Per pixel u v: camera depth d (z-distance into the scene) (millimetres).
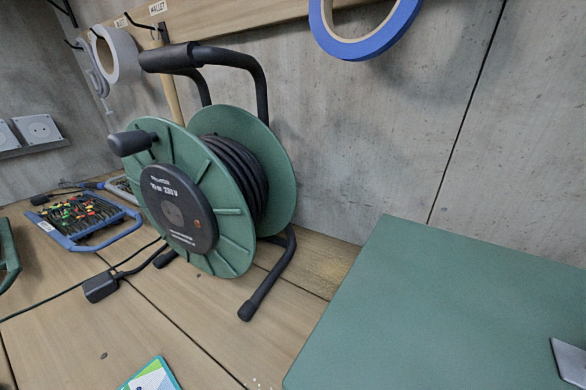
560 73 208
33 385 256
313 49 319
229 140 330
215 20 363
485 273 161
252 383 245
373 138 328
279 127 413
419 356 117
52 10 679
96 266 423
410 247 189
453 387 105
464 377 108
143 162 293
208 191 246
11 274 368
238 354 272
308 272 378
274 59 358
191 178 252
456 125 268
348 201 402
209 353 276
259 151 322
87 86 788
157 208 311
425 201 328
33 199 658
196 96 500
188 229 291
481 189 283
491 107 244
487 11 216
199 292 356
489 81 236
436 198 320
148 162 286
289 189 326
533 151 241
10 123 662
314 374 113
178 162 250
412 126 294
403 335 127
